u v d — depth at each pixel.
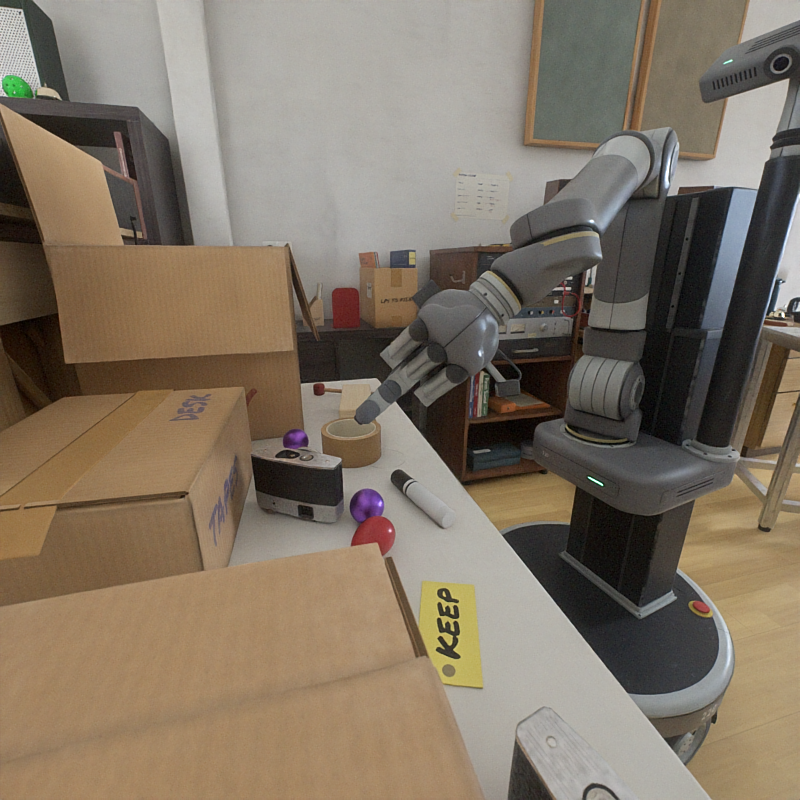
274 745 0.128
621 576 0.983
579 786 0.184
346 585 0.192
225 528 0.427
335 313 1.777
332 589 0.189
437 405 2.206
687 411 0.797
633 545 0.944
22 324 0.718
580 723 0.285
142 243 1.467
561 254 0.415
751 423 2.237
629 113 2.188
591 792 0.182
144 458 0.378
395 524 0.503
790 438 1.546
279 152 1.840
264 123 1.792
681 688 0.793
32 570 0.316
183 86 1.599
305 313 0.815
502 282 0.438
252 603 0.181
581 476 0.790
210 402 0.529
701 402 0.809
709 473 0.750
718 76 0.621
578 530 1.087
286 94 1.780
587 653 0.336
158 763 0.123
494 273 0.450
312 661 0.155
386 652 0.158
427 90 1.912
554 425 0.914
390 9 1.780
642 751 0.269
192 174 1.694
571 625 0.363
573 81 2.002
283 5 1.684
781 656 1.145
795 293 2.886
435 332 0.426
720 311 0.774
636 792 0.248
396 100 1.893
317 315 1.871
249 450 0.603
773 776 0.879
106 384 0.643
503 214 2.183
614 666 0.836
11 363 0.656
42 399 0.728
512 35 1.931
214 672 0.151
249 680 0.148
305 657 0.156
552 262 0.419
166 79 1.663
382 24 1.789
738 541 1.616
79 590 0.329
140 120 1.361
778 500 1.619
